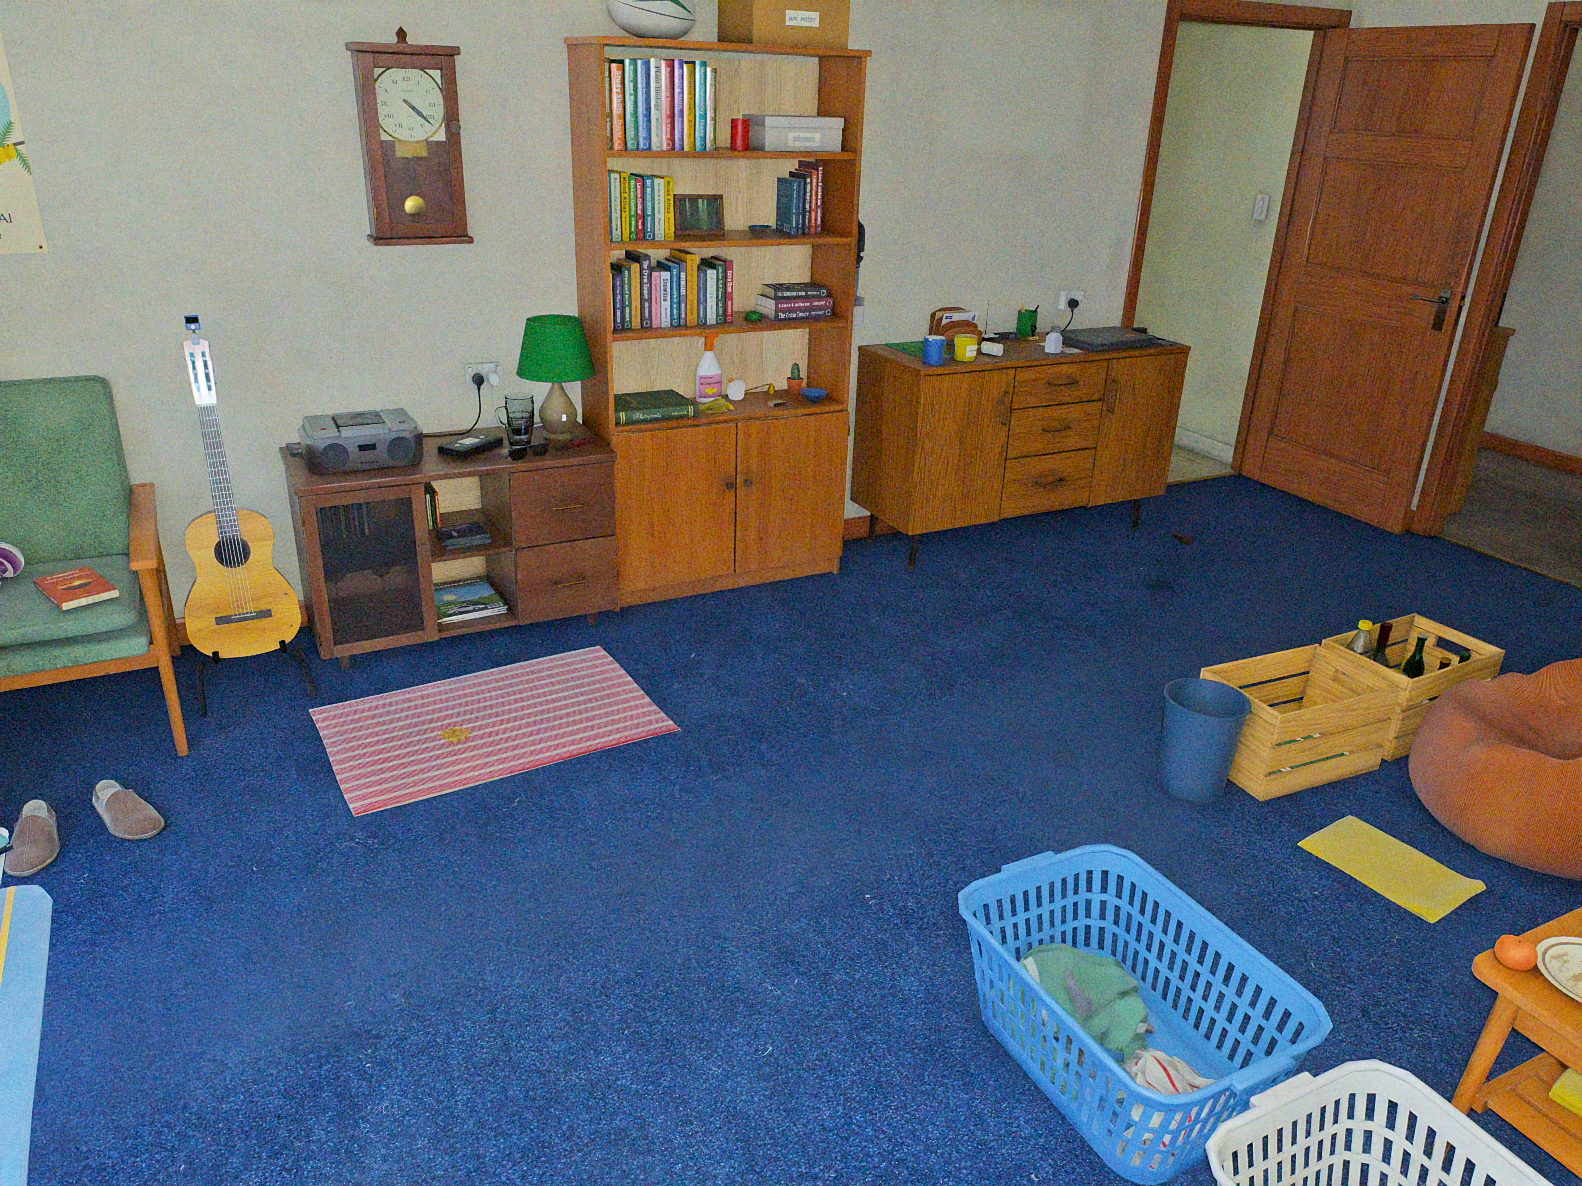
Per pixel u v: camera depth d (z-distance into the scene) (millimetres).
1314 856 2872
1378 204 4876
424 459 3547
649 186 3627
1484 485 5757
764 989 2386
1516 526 5205
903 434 4270
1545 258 5955
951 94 4256
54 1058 2159
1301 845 2902
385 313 3632
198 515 3336
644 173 3818
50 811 2823
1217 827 2972
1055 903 2411
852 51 3679
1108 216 4791
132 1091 2096
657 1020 2297
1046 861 2375
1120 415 4622
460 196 3491
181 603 3670
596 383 3831
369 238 3475
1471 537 5051
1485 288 4641
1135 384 4598
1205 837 2930
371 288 3587
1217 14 4650
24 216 3118
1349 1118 2133
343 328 3592
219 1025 2247
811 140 3816
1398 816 3046
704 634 3908
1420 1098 1863
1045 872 2379
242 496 3637
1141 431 4708
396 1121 2056
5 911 1226
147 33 3096
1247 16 4722
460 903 2601
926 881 2729
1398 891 2746
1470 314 4711
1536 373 6083
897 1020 2319
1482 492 5650
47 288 3203
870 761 3207
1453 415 4841
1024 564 4586
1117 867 2423
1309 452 5359
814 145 3827
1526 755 2757
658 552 4015
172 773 3037
